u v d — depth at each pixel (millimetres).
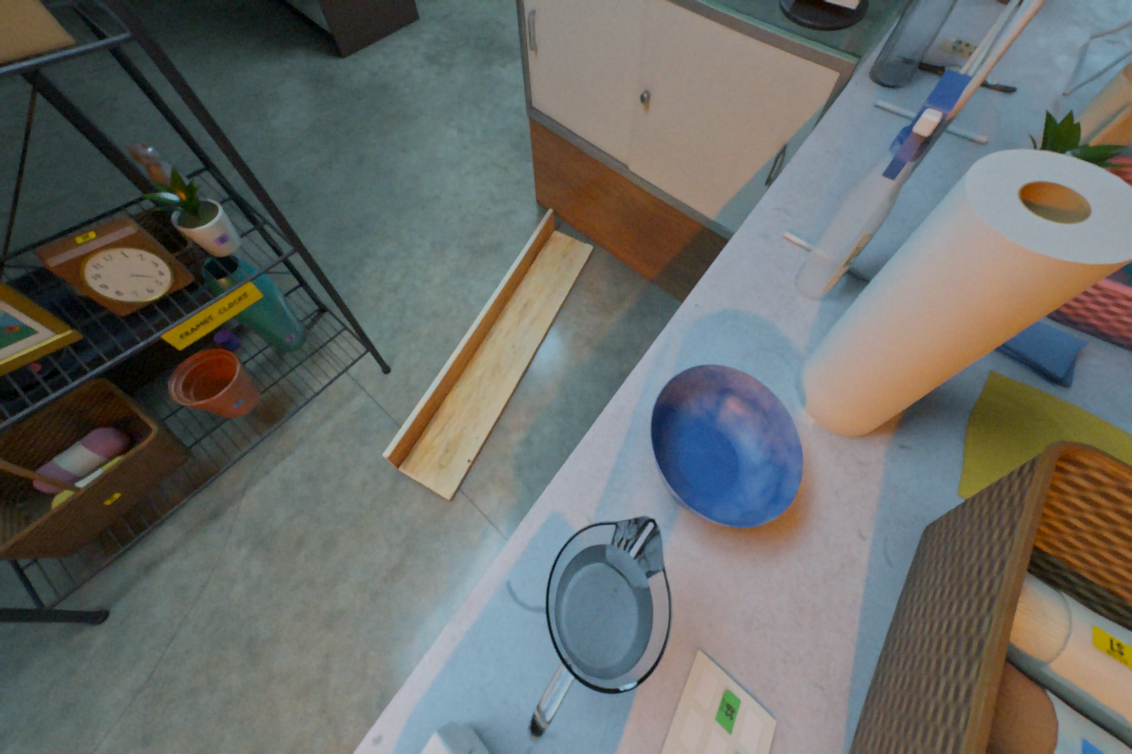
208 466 1475
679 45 1216
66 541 1178
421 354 1694
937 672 359
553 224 1980
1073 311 636
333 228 1994
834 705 436
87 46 763
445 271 1898
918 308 407
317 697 1193
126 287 1003
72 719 1187
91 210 1978
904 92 925
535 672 439
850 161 827
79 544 1208
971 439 569
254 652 1240
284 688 1203
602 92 1488
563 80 1573
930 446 564
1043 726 370
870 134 864
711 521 440
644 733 420
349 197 2091
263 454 1495
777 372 610
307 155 2215
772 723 425
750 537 504
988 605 347
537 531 500
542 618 460
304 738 1157
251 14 2761
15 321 940
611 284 1889
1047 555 458
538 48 1567
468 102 2481
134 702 1198
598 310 1820
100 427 1325
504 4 2988
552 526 503
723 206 1417
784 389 597
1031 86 925
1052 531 442
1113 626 412
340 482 1454
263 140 2249
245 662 1230
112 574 1331
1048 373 609
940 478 545
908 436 570
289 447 1508
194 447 1504
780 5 1079
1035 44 992
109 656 1243
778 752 418
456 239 1990
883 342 448
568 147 1748
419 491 1443
